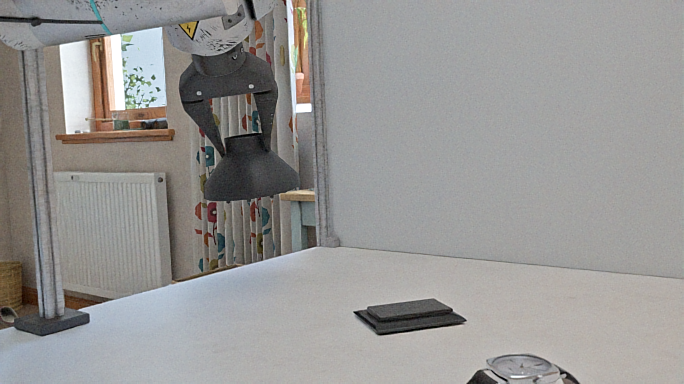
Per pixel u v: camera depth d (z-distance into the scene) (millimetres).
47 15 552
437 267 986
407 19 1066
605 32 886
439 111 1047
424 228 1085
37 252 743
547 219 959
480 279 900
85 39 591
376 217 1141
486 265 987
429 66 1050
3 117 3729
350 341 660
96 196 3105
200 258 2697
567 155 932
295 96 2351
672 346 609
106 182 3046
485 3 984
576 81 915
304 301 821
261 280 946
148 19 575
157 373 592
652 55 854
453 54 1023
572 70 917
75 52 3399
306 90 2656
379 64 1107
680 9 830
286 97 2362
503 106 983
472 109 1013
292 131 2381
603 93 895
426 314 705
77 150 3326
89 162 3275
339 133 1171
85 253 3210
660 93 853
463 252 1046
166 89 2878
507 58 972
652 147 865
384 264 1023
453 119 1034
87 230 3179
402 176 1101
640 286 829
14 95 3635
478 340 647
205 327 727
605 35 886
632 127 877
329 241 1184
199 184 2668
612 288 825
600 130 902
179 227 2916
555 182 947
